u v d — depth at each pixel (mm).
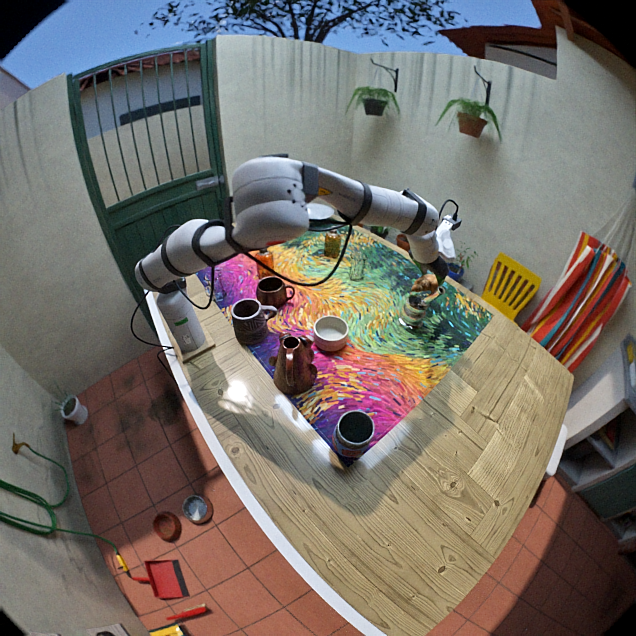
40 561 300
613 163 450
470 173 1325
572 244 979
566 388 647
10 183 464
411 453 558
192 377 693
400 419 620
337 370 722
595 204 711
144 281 506
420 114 1301
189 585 805
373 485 510
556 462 910
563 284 1074
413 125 1403
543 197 1001
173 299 596
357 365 734
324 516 464
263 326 763
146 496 1130
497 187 1230
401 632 253
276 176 250
